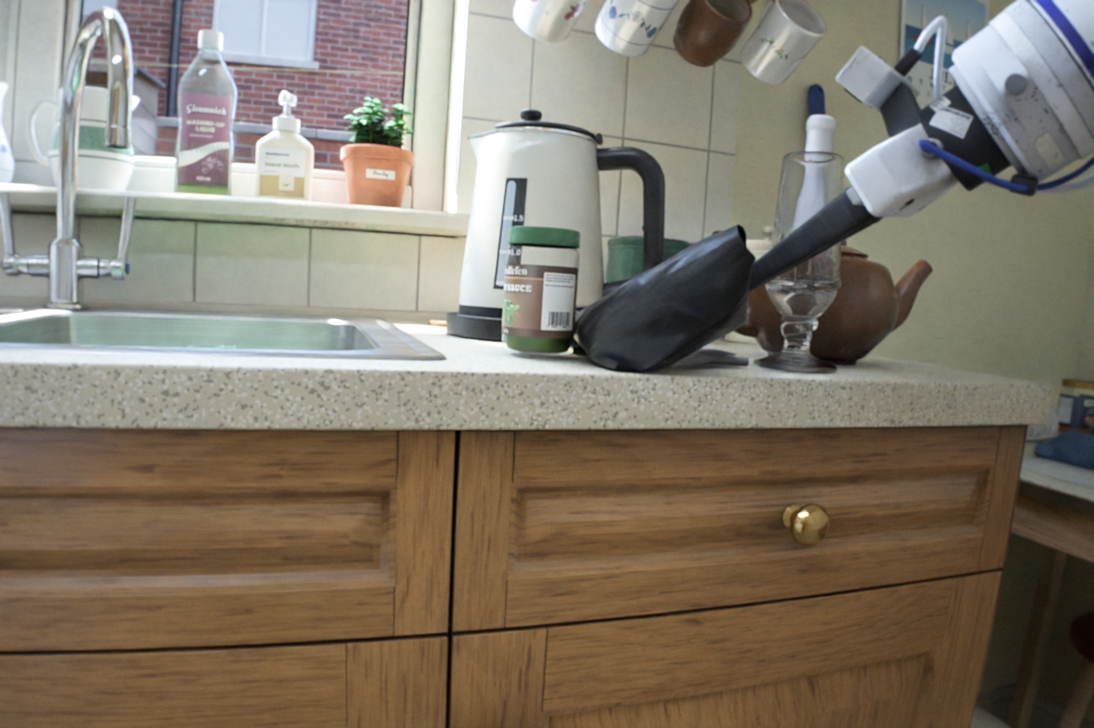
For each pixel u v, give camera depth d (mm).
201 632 443
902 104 423
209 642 446
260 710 462
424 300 1027
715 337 497
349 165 997
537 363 526
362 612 475
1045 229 1406
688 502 546
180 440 425
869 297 643
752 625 577
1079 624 1120
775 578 577
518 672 517
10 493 399
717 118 1128
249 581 452
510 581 505
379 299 1007
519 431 491
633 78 1076
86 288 886
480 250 724
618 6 852
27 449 397
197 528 437
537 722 528
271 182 974
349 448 457
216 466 433
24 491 401
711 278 461
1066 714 1117
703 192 1138
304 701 471
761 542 577
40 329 690
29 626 409
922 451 609
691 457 536
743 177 1165
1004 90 352
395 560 477
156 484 424
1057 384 1480
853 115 1217
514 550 506
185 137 924
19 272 784
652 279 491
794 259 486
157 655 436
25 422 378
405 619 485
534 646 518
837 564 596
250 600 451
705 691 574
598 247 744
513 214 703
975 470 640
